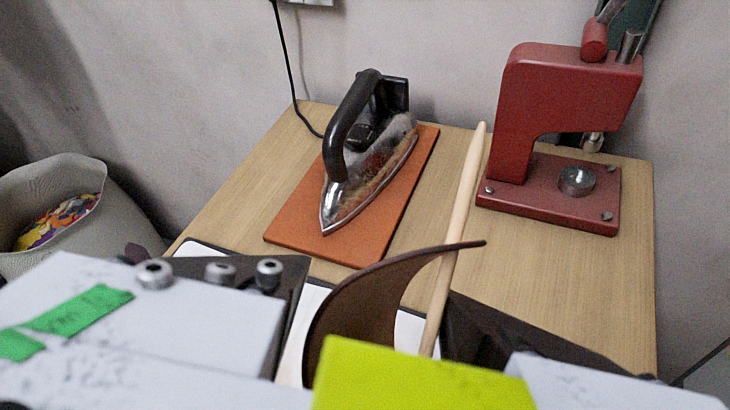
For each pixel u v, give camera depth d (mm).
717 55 498
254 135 956
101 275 74
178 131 1065
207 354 64
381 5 615
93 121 1199
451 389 53
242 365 63
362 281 121
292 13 684
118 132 1188
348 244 535
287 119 740
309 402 59
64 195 1382
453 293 140
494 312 124
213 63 839
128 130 1159
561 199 538
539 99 459
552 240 525
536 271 498
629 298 466
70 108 1196
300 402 59
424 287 498
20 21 989
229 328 70
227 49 797
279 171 654
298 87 797
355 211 557
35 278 70
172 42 841
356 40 674
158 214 1504
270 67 788
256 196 623
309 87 786
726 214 642
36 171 1272
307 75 767
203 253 541
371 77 545
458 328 117
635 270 488
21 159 1639
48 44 1012
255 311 75
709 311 802
